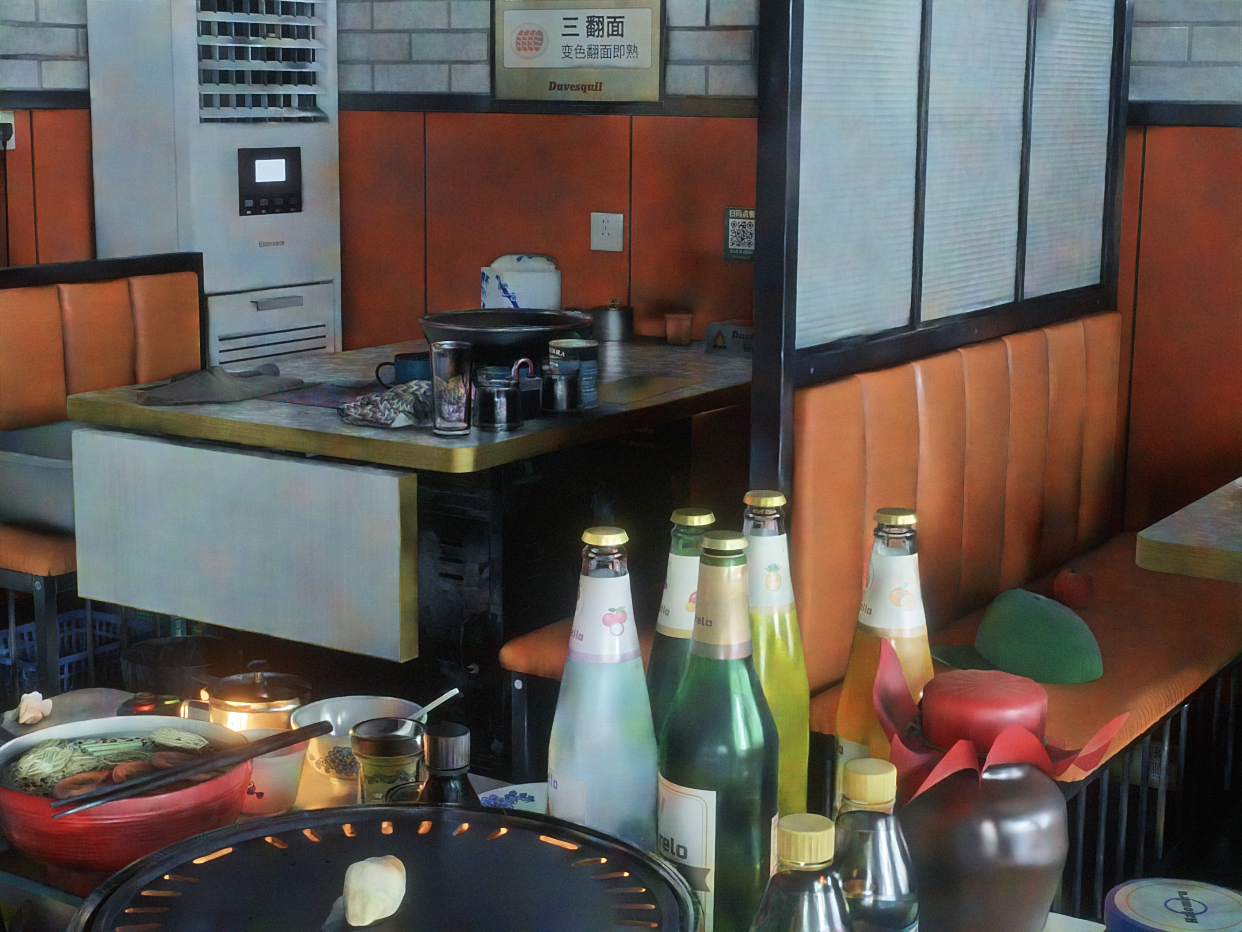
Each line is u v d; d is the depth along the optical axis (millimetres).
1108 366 3843
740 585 1227
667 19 4469
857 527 2973
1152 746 3513
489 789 1614
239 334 4782
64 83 4692
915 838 1254
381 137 4961
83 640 4259
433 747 1318
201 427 3425
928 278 3240
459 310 4094
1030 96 3490
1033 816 1237
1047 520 3677
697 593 1235
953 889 1243
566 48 4620
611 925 1096
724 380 3894
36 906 1354
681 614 1340
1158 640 3161
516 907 1114
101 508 3519
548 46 4646
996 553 3456
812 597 2894
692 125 4476
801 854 1065
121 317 4338
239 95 4765
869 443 3007
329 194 5001
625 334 4485
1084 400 3758
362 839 1216
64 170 4720
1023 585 3548
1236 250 3864
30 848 1362
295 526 3273
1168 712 3070
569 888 1144
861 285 3033
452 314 4071
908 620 1348
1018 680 1278
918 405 3158
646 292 4609
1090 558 3731
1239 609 3384
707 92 4445
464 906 1113
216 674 3710
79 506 3549
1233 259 3869
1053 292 3722
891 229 3103
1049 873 1248
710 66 4429
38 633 3767
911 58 3094
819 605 2909
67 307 4224
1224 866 3441
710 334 4277
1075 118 3721
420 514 3687
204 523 3386
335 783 1623
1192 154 3882
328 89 4967
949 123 3240
